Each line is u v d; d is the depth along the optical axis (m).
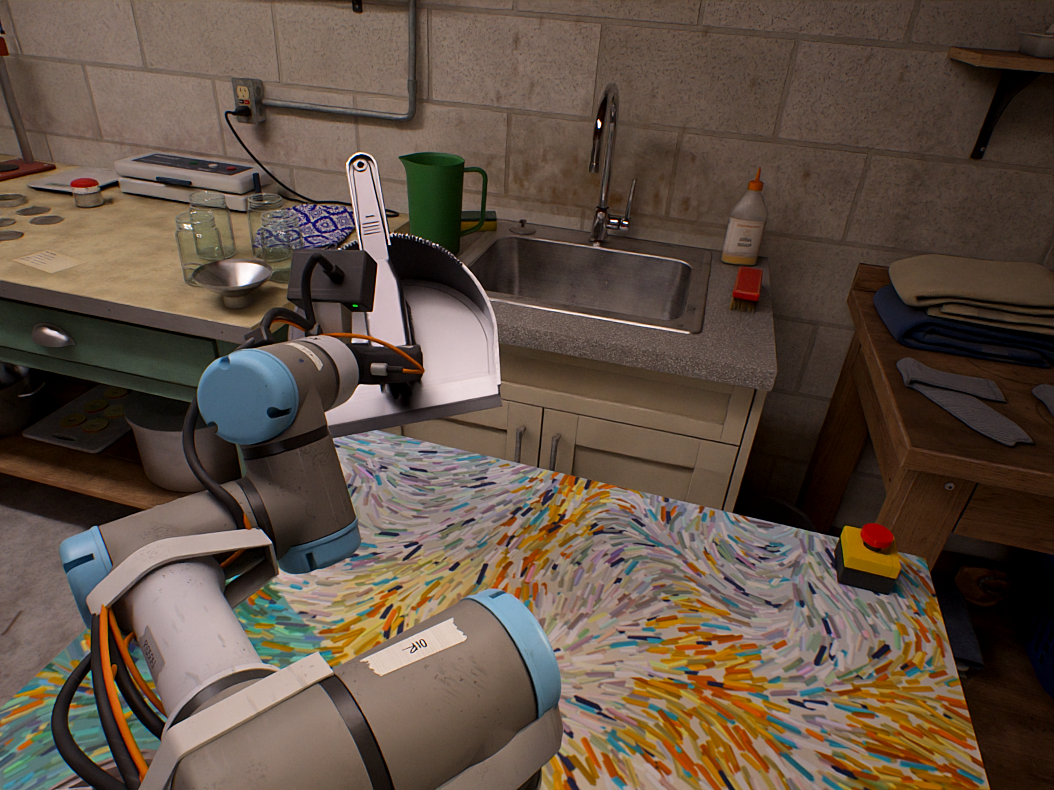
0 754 0.705
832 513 1.861
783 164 1.547
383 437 1.219
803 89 1.466
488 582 0.944
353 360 0.576
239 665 0.333
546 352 1.303
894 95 1.428
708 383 1.245
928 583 0.994
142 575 0.397
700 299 1.394
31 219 1.619
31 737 0.722
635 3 1.470
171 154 1.870
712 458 1.320
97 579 0.410
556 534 1.034
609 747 0.751
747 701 0.810
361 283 0.579
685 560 1.004
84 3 1.803
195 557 0.419
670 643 0.875
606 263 1.641
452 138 1.718
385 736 0.299
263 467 0.476
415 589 0.926
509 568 0.969
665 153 1.602
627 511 1.089
